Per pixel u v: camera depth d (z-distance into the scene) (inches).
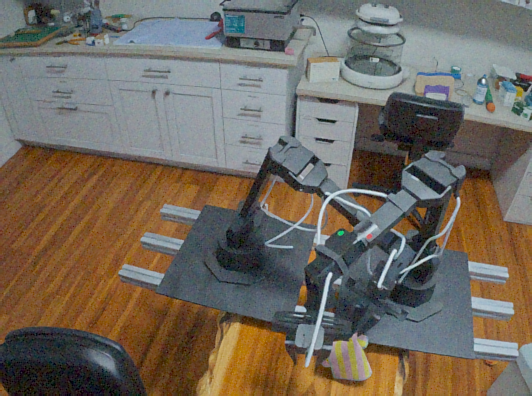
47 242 91.45
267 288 43.68
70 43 94.46
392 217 29.87
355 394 36.05
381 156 118.96
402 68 90.29
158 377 67.20
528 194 90.55
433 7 90.56
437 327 39.41
